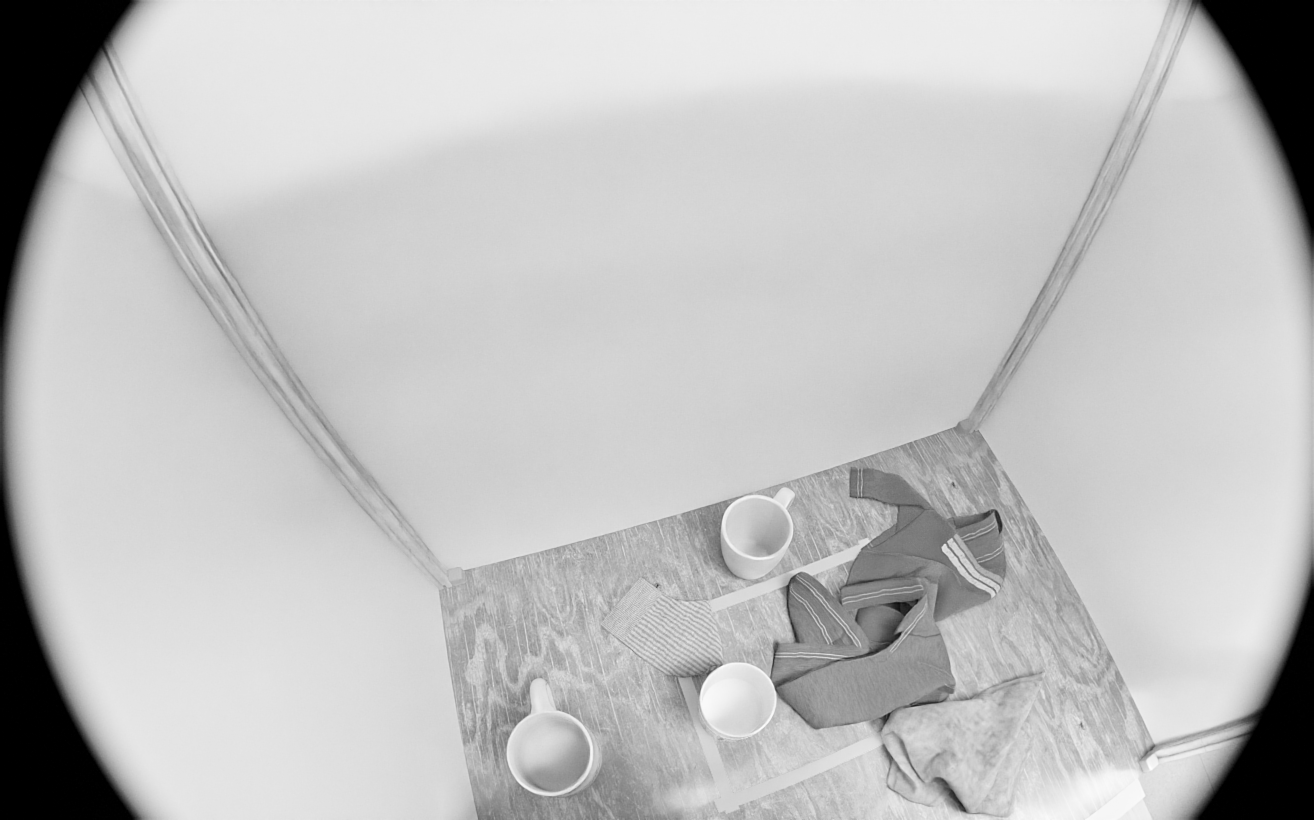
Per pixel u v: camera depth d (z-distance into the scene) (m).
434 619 0.661
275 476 0.370
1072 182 0.501
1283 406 0.358
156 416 0.242
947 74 0.370
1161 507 0.529
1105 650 0.633
